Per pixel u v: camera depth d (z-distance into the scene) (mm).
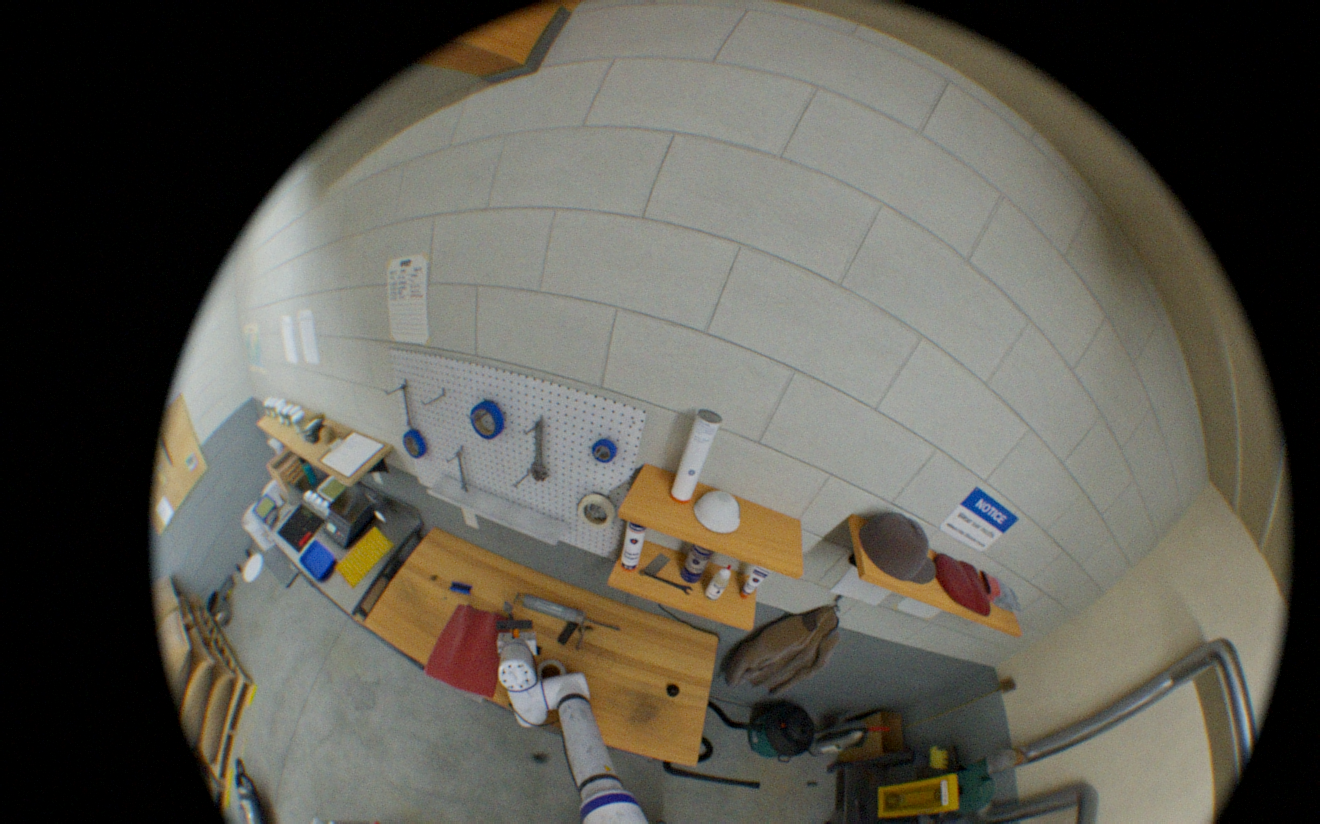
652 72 162
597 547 1105
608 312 579
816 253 450
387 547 1051
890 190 322
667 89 202
